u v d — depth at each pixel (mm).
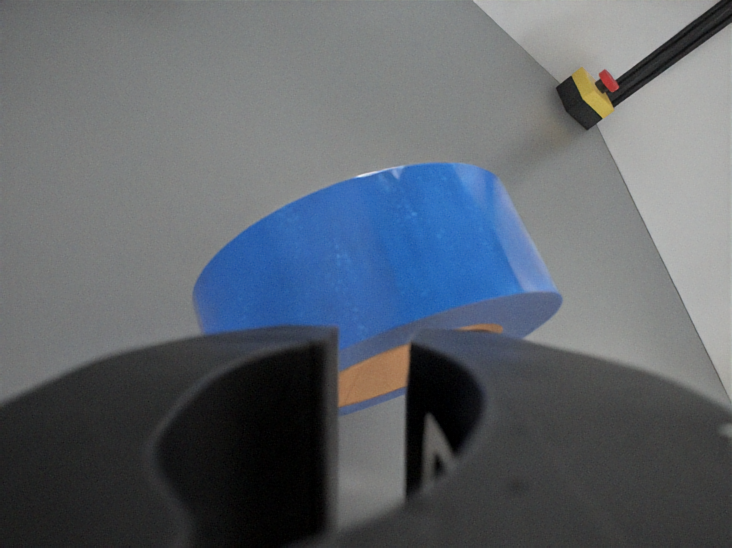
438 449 73
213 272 181
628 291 678
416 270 157
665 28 958
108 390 52
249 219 298
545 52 981
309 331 94
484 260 164
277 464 74
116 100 277
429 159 487
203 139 305
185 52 333
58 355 198
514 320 200
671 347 681
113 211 243
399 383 248
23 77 247
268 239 168
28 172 225
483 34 834
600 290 612
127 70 293
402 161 450
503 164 607
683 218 872
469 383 61
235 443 64
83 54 277
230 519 64
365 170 404
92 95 268
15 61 248
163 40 325
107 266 228
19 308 197
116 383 54
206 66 340
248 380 66
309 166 360
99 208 239
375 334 150
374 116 457
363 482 260
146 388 53
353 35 511
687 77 953
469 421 61
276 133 354
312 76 422
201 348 70
